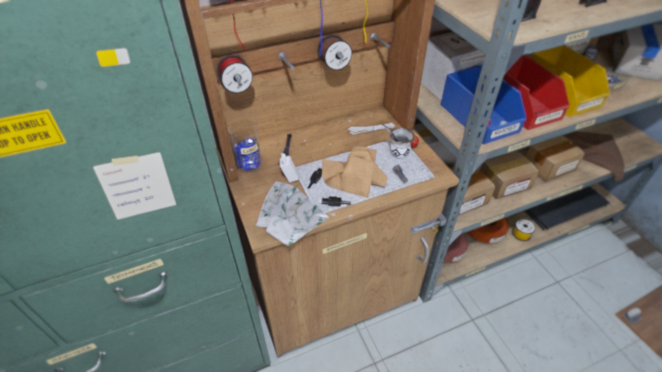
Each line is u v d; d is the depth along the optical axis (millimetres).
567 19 1180
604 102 1510
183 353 1435
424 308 1984
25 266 935
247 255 1686
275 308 1499
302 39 1342
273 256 1290
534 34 1119
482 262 2010
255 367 1725
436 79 1551
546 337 1881
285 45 1325
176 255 1103
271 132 1554
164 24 716
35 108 724
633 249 2208
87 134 791
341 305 1685
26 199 829
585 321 1932
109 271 1046
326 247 1371
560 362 1804
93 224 933
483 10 1225
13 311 1009
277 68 1389
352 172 1321
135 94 776
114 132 809
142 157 869
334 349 1851
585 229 2302
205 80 1121
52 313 1064
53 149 784
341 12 1346
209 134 897
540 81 1515
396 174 1398
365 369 1791
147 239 1025
